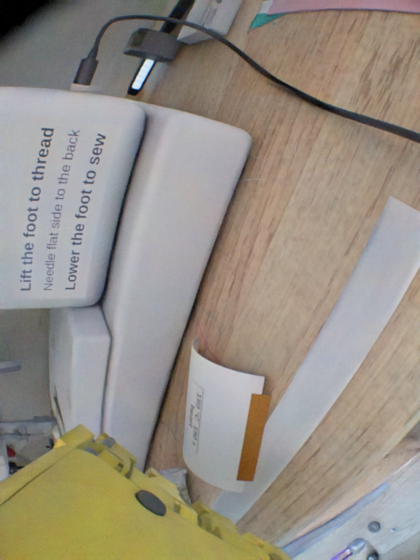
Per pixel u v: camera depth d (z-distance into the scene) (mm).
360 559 925
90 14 300
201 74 236
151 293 202
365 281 131
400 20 96
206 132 155
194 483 252
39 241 163
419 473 800
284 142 164
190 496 260
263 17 169
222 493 219
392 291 121
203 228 193
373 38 110
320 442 151
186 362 251
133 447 292
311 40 140
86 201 166
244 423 181
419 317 113
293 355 165
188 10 271
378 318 127
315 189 150
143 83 361
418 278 113
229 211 204
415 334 114
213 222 193
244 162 180
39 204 150
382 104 115
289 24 151
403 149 112
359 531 945
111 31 342
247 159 189
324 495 148
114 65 389
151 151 159
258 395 176
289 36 153
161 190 164
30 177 138
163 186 163
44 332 627
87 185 160
